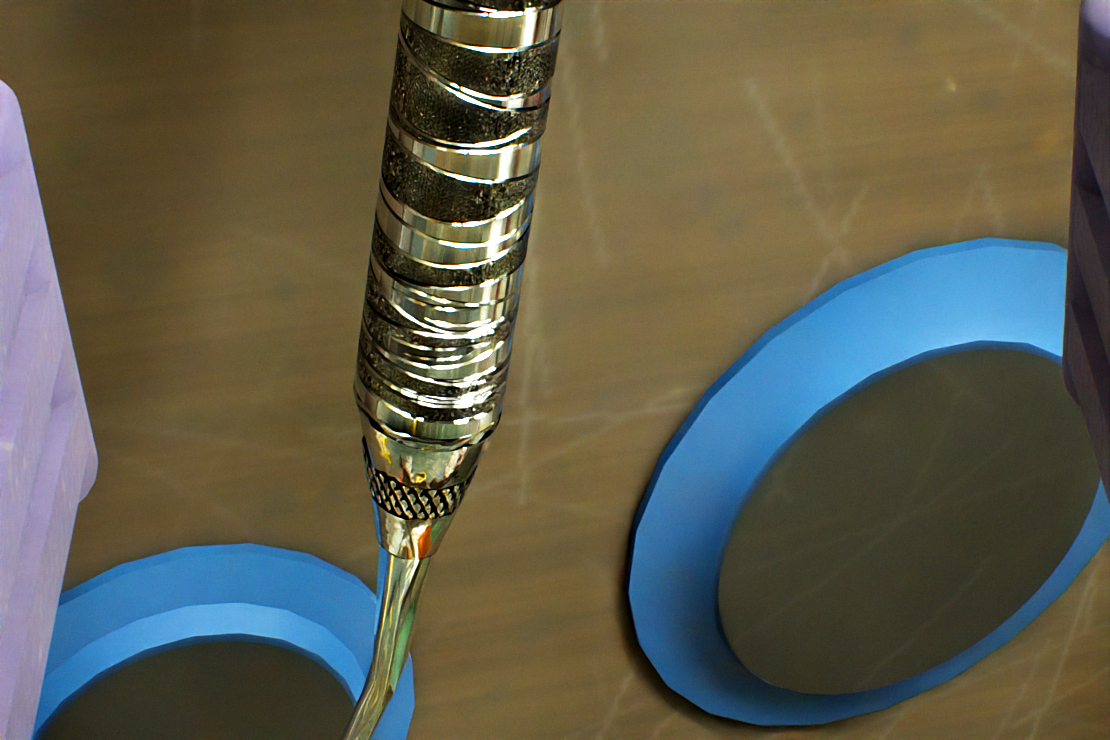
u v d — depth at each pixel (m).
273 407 0.173
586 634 0.199
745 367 0.185
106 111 0.152
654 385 0.184
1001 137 0.180
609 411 0.184
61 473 0.086
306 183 0.161
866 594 0.202
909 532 0.199
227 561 0.179
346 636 0.188
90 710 0.180
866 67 0.171
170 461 0.173
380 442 0.150
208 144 0.157
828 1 0.166
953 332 0.187
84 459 0.090
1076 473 0.202
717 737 0.214
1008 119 0.179
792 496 0.191
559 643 0.199
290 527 0.181
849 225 0.180
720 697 0.209
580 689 0.204
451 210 0.140
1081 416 0.197
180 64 0.152
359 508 0.182
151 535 0.176
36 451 0.083
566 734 0.207
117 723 0.182
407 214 0.142
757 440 0.188
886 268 0.184
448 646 0.195
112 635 0.179
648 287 0.178
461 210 0.140
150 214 0.159
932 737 0.225
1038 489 0.201
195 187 0.158
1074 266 0.087
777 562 0.196
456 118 0.138
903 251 0.184
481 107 0.137
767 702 0.211
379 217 0.144
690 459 0.189
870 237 0.182
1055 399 0.195
